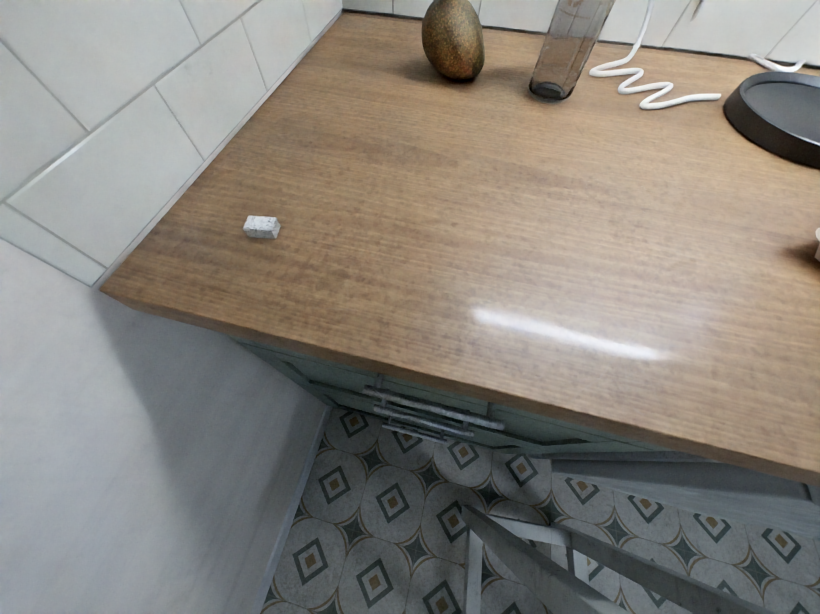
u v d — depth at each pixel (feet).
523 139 1.133
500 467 3.185
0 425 0.684
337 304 0.777
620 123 1.193
